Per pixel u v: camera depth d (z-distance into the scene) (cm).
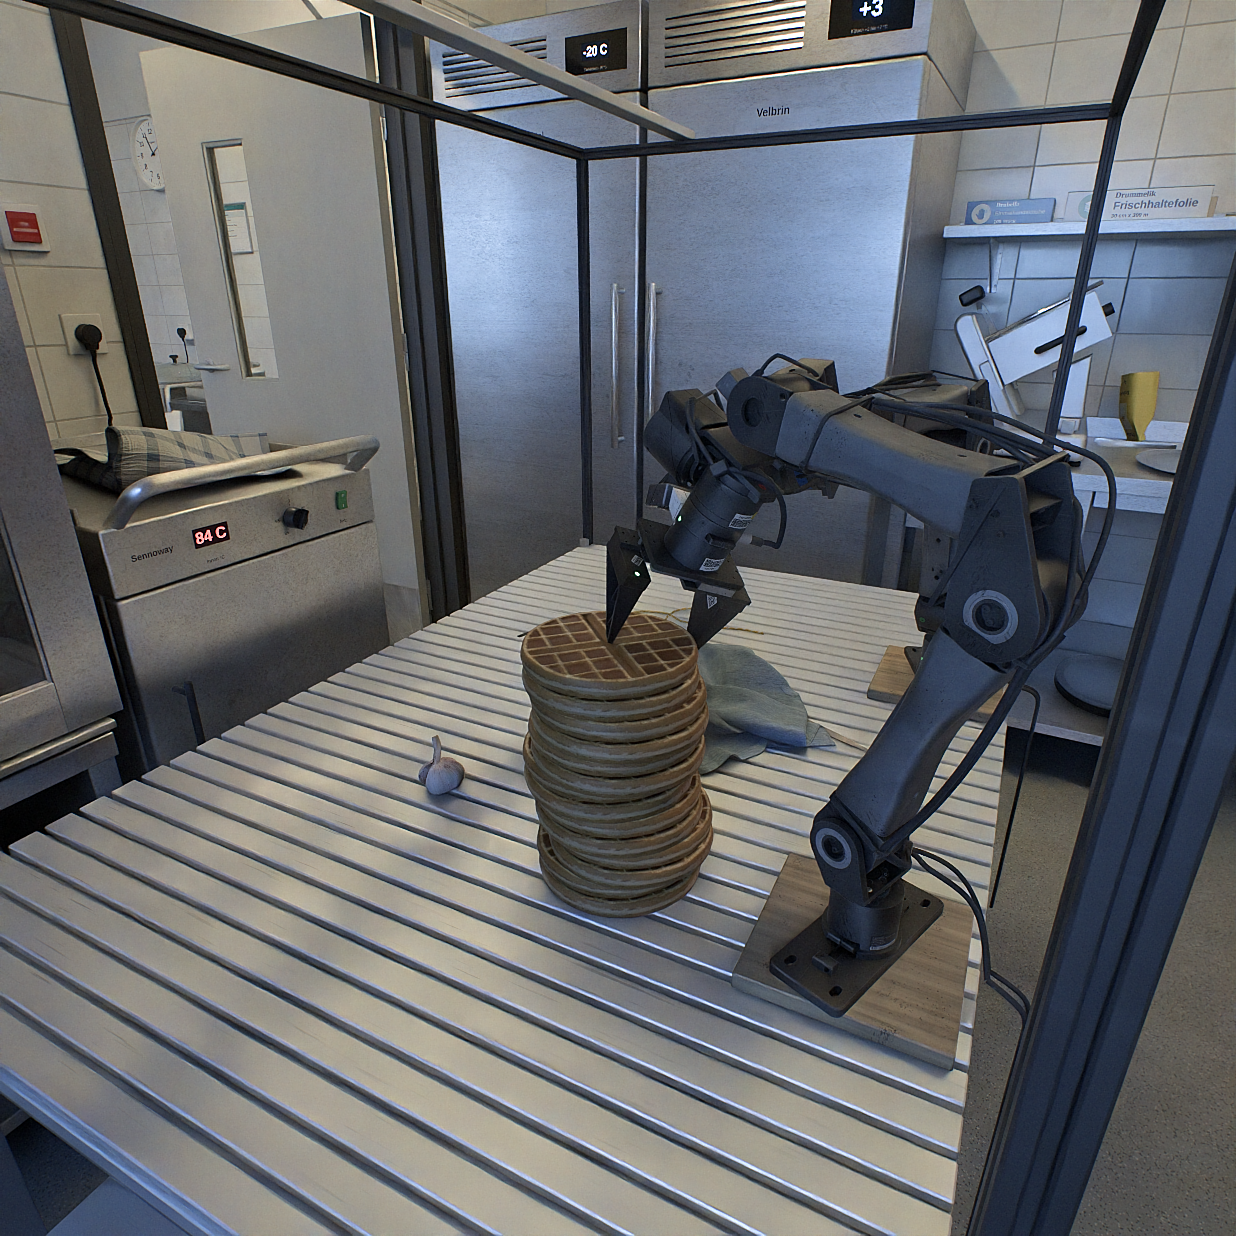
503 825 93.0
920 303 224.0
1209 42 202.9
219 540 122.5
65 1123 60.5
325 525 140.4
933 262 230.5
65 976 72.6
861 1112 60.5
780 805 96.9
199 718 120.3
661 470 240.7
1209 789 15.8
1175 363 228.5
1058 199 228.6
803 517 224.4
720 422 71.8
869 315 198.6
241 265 390.6
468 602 302.8
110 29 379.4
